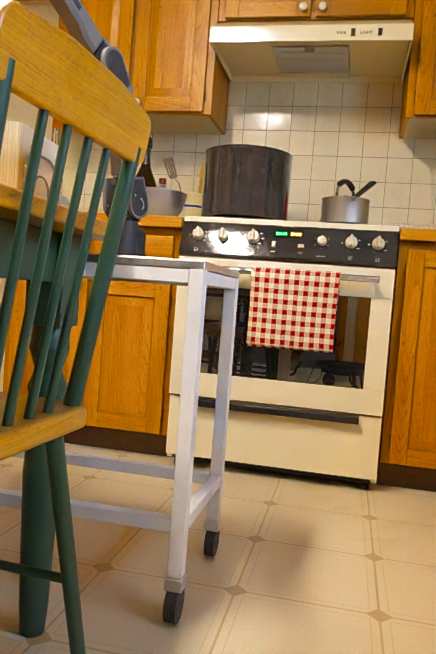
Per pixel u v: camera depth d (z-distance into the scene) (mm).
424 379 2097
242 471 2268
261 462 2182
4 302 707
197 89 2513
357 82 2688
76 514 1214
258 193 2216
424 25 2324
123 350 2319
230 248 2174
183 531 1166
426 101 2331
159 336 2286
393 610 1302
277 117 2773
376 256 2073
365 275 2026
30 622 1095
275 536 1663
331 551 1590
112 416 2335
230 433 2202
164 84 2542
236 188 2216
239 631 1173
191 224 2236
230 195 2223
